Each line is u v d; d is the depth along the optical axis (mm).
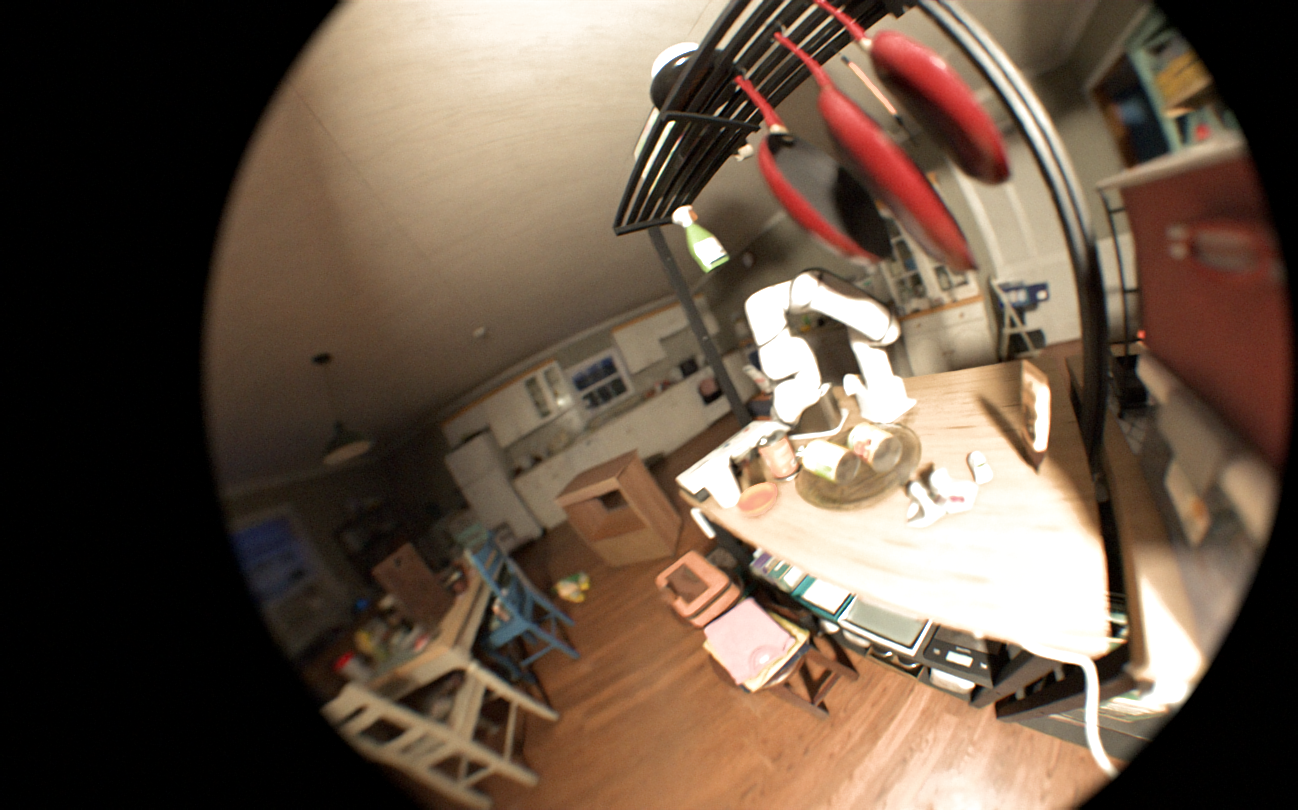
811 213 285
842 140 195
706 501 689
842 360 2763
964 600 163
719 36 219
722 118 469
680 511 2300
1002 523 216
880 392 660
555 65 334
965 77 704
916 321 2123
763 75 351
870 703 356
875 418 683
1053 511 164
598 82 501
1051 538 140
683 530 1979
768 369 608
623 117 755
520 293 1663
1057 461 213
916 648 301
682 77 303
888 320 532
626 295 3521
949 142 162
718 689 581
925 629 326
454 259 791
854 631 445
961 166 199
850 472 504
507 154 551
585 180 1040
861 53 640
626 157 1046
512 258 1212
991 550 196
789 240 3221
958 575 199
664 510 1893
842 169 421
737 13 173
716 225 2681
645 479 1885
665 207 828
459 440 2294
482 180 563
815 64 228
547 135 607
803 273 534
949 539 258
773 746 289
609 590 1406
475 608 527
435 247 616
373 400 796
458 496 2040
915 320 2126
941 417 529
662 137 581
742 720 416
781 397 612
